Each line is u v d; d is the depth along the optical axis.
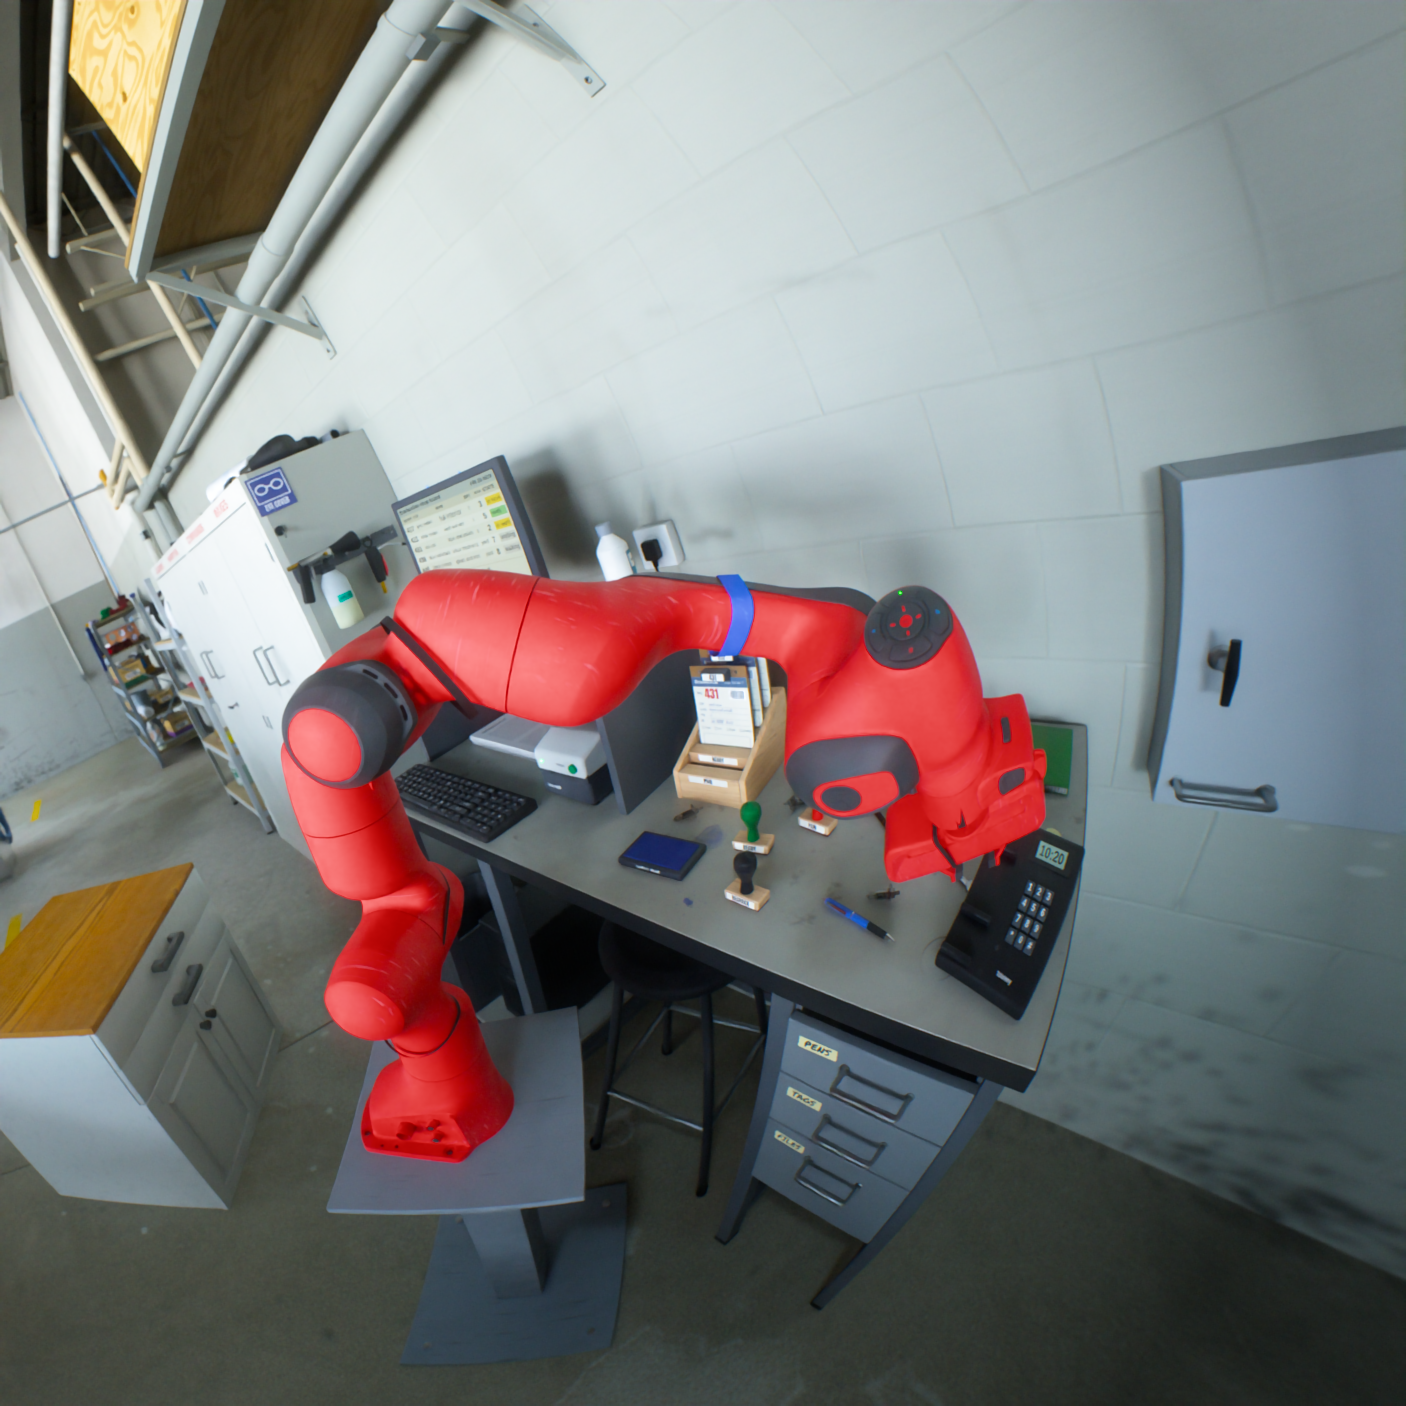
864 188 0.224
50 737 9.599
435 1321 0.747
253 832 3.937
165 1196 1.389
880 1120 0.217
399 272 1.256
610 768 0.854
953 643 0.152
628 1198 0.794
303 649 1.873
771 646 0.341
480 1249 0.698
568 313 0.915
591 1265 0.683
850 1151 0.251
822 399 0.529
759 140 0.351
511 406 1.187
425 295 1.229
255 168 1.280
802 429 0.592
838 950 0.375
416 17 0.575
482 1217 0.671
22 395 8.338
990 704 0.154
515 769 1.209
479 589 0.415
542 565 0.976
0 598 9.411
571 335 0.939
